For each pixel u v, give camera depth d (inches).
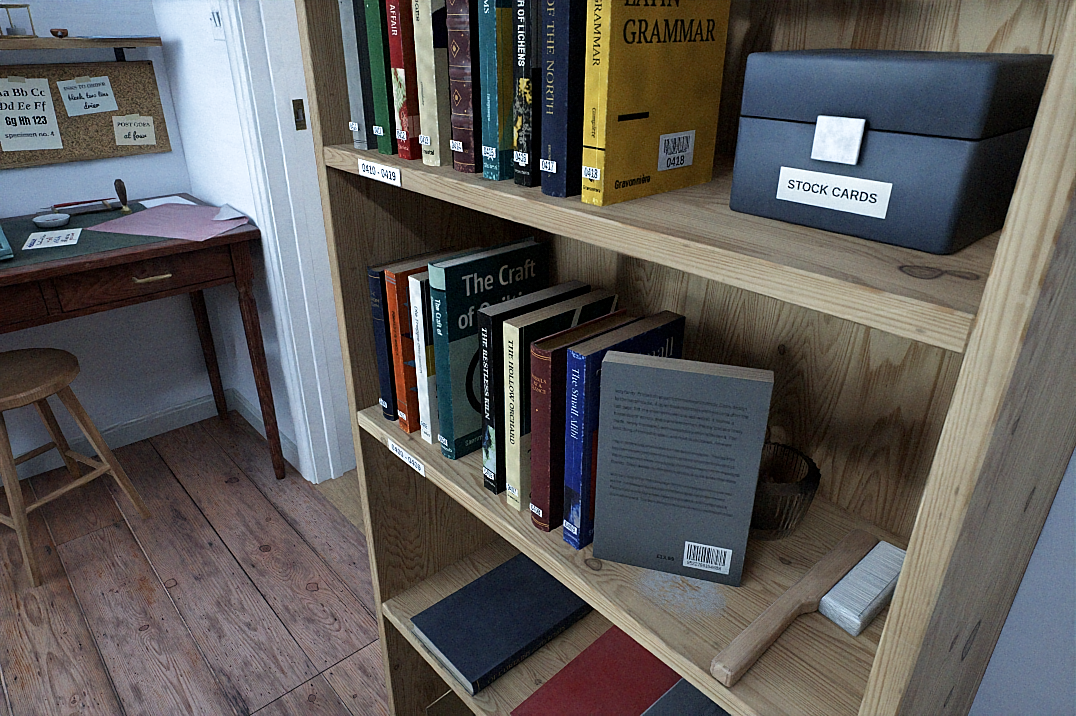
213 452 85.48
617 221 18.14
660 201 20.12
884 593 22.54
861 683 20.37
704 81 20.74
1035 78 15.28
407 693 44.33
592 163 19.38
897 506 26.04
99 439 69.26
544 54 19.36
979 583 17.58
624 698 33.46
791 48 24.02
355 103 27.51
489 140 22.47
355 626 60.95
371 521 37.58
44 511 75.27
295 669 56.93
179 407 89.98
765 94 17.32
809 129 16.75
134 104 75.58
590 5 17.84
